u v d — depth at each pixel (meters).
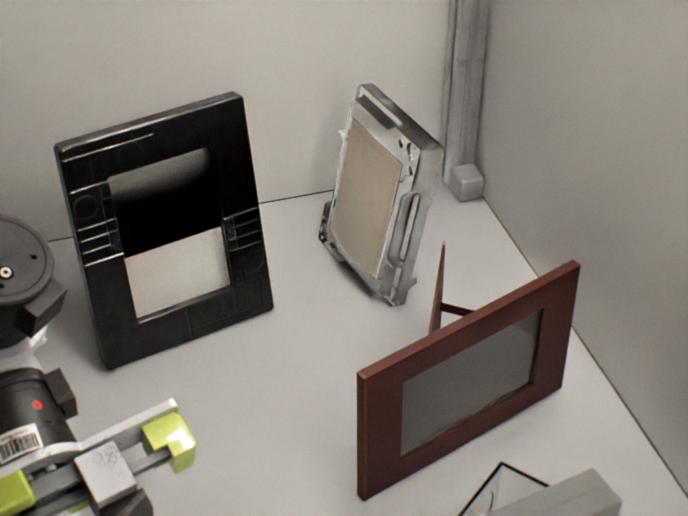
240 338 1.122
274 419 1.042
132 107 1.170
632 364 1.028
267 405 1.055
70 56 1.117
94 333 1.127
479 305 1.158
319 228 1.252
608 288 1.047
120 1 1.098
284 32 1.169
